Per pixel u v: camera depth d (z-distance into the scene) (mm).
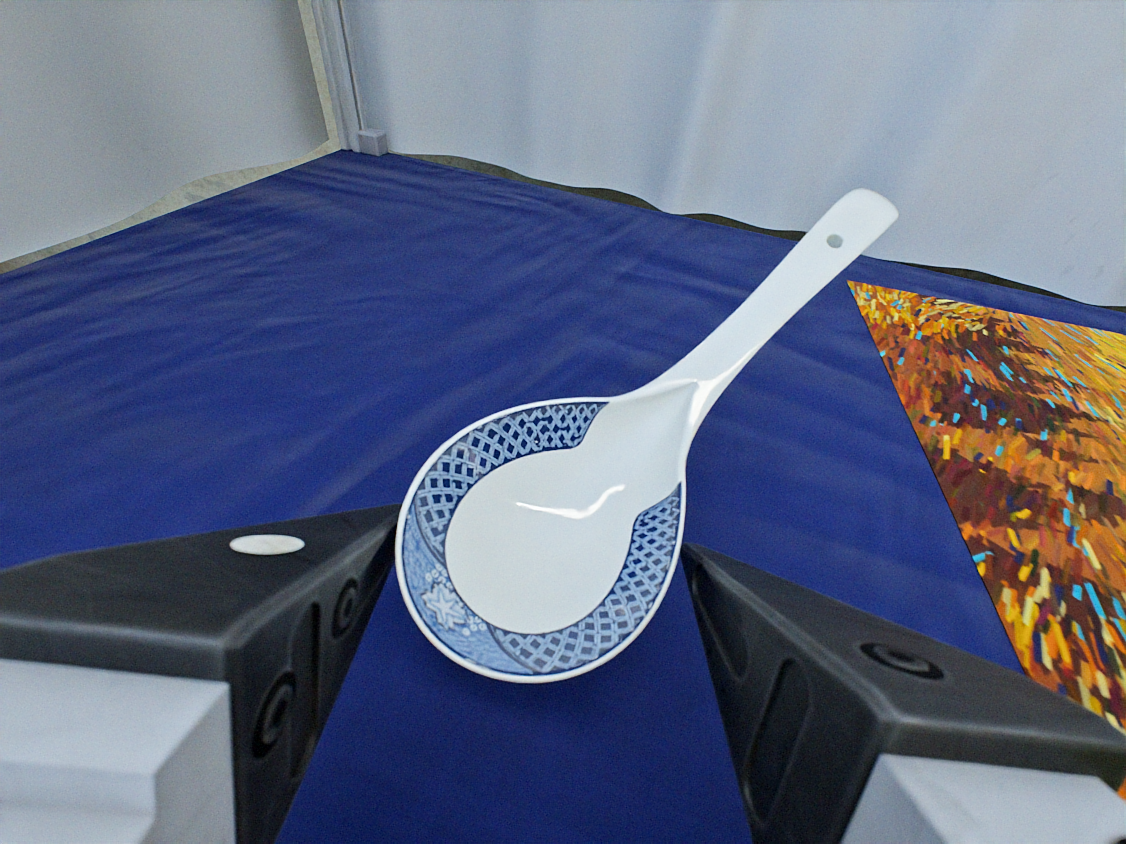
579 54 363
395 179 396
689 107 353
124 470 166
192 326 227
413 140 441
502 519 105
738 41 327
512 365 231
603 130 400
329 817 106
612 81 376
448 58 405
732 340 110
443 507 94
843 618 67
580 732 123
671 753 121
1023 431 234
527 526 107
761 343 109
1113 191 321
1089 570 177
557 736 122
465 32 389
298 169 390
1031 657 150
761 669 65
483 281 287
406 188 384
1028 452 223
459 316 257
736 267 339
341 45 380
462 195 385
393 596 143
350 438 187
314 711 62
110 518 152
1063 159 324
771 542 172
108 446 172
